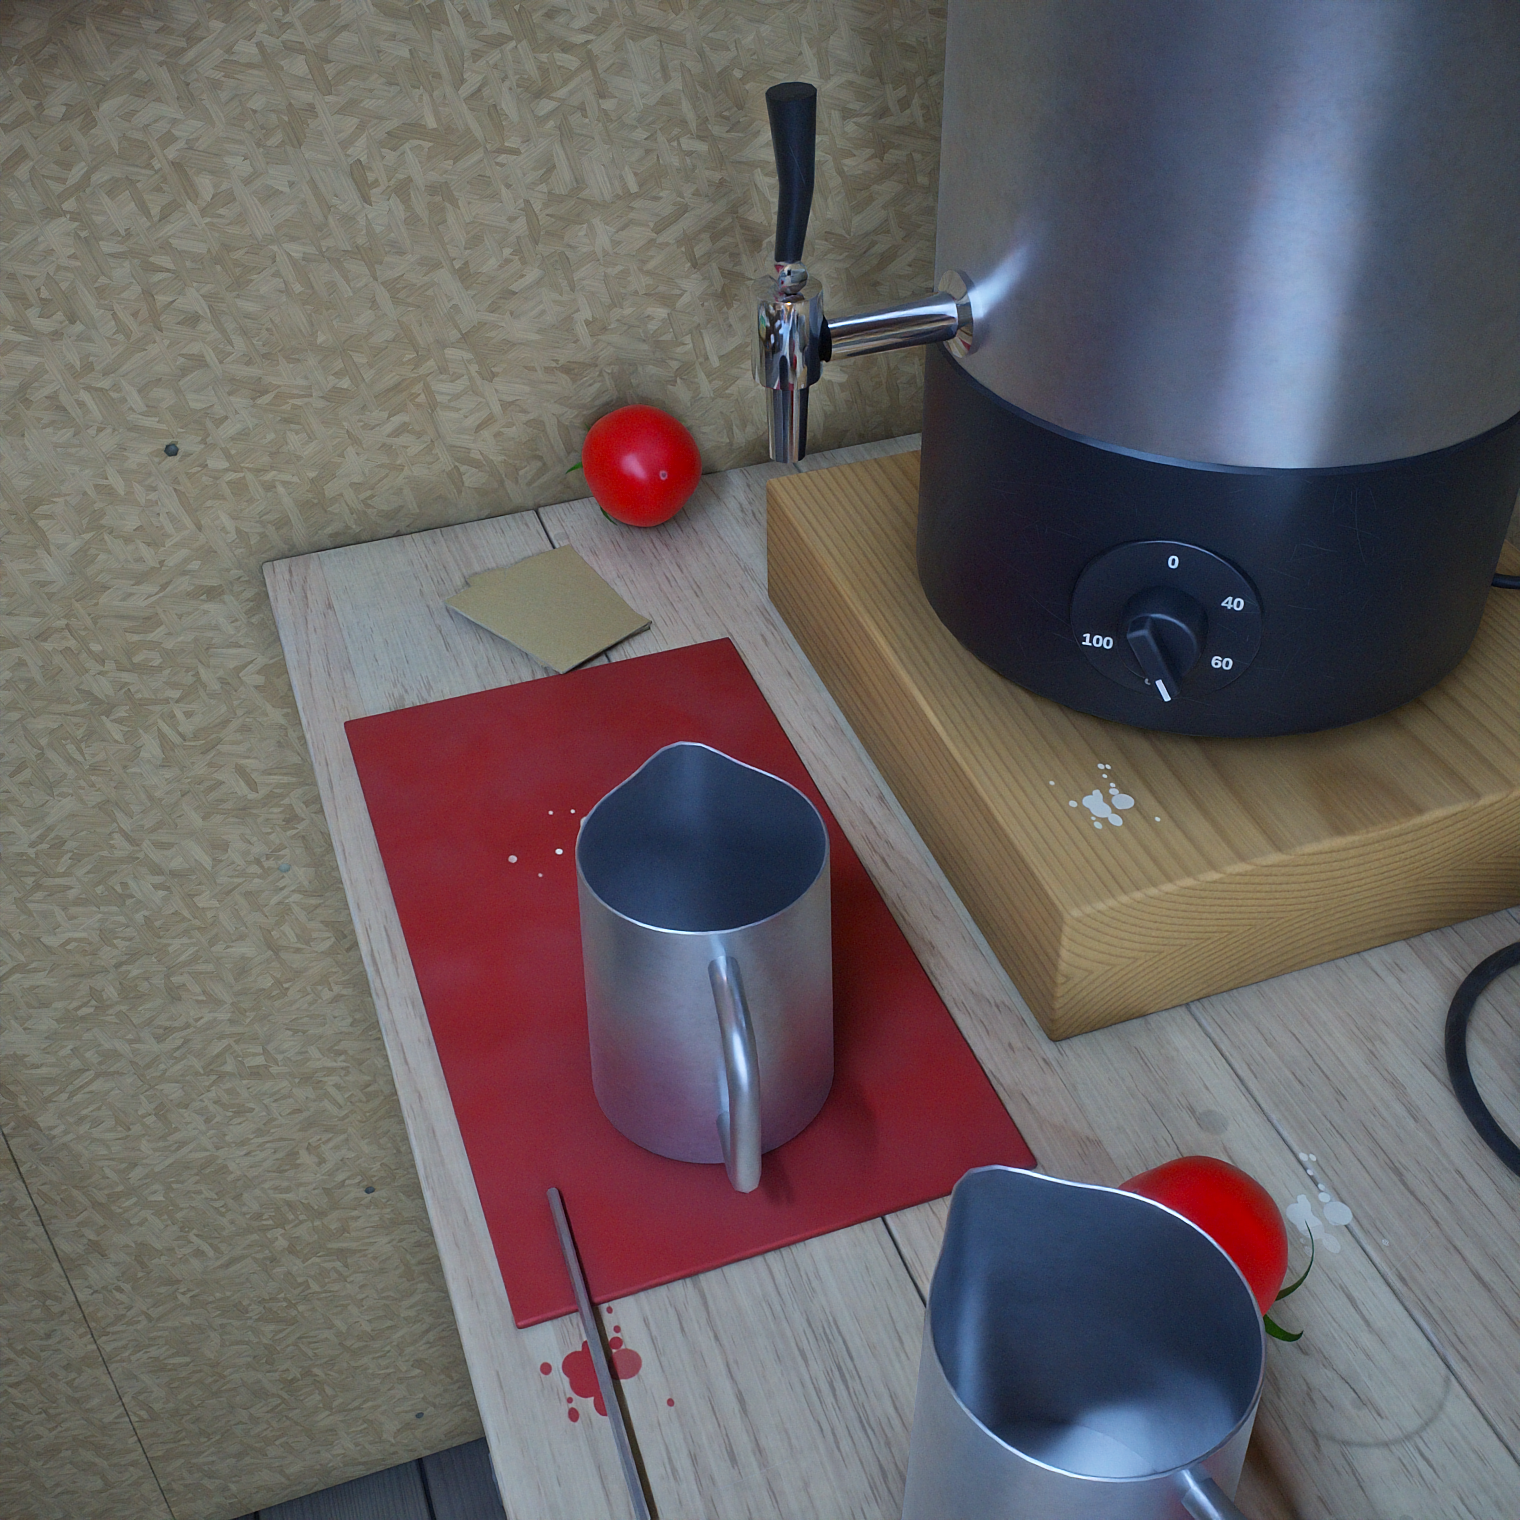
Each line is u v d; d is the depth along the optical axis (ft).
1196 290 1.922
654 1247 2.021
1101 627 2.208
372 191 2.815
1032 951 2.241
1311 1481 1.814
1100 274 1.967
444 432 3.109
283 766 3.417
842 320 2.117
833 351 2.121
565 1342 1.946
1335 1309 1.965
